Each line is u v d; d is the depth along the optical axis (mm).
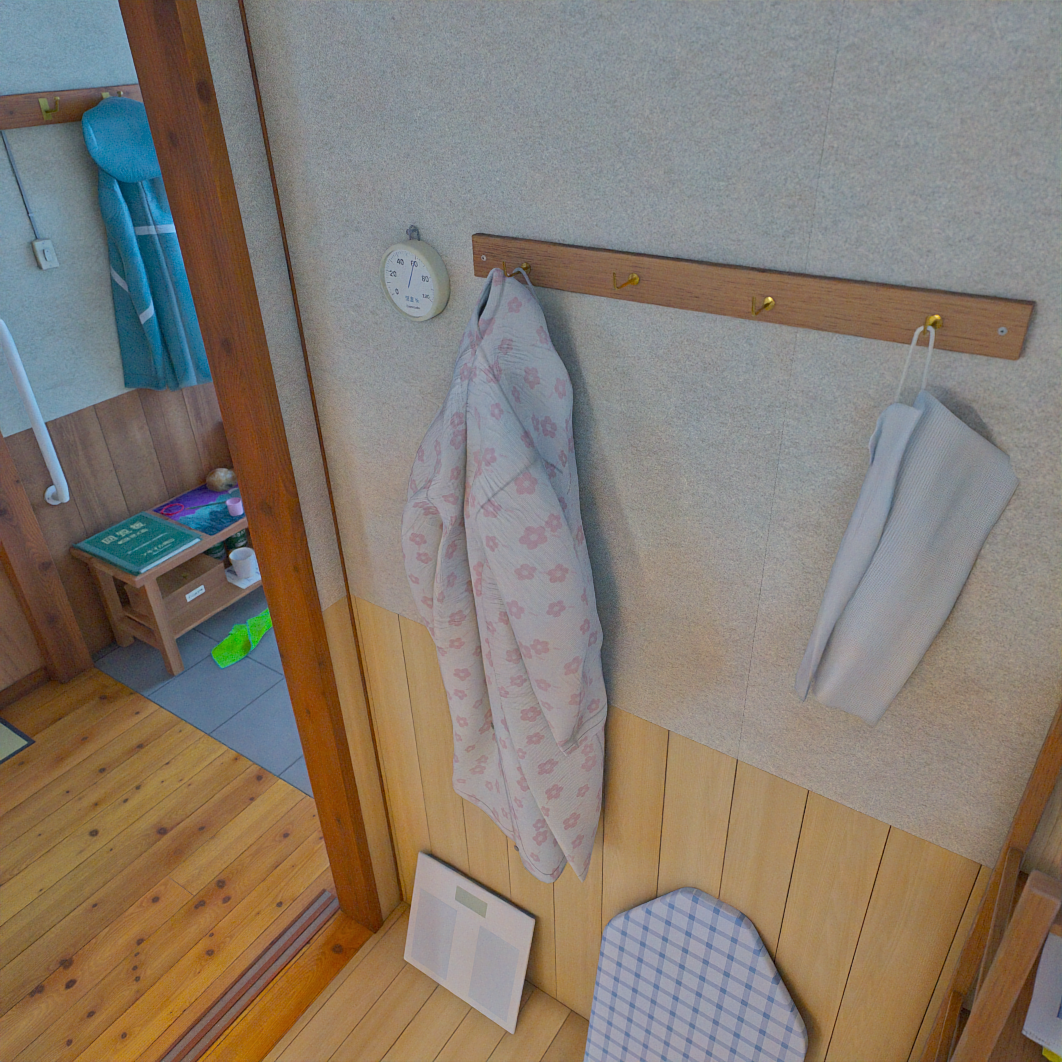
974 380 784
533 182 947
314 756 1702
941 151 717
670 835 1338
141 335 2619
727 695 1134
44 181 2316
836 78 736
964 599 886
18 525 2452
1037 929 650
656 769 1285
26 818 2261
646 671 1200
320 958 1901
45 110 2253
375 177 1070
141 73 1077
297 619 1489
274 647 2837
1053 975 817
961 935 1096
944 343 771
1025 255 718
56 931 1980
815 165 777
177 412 2849
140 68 1074
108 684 2705
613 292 937
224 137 1087
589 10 828
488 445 970
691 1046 1437
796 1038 1309
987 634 889
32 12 2188
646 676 1205
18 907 2037
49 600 2594
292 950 1918
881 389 835
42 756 2449
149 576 2525
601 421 1044
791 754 1118
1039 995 802
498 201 984
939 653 930
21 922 2003
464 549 1177
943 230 743
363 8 969
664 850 1364
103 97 2364
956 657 921
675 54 801
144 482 2818
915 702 976
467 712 1307
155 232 2506
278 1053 1732
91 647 2825
